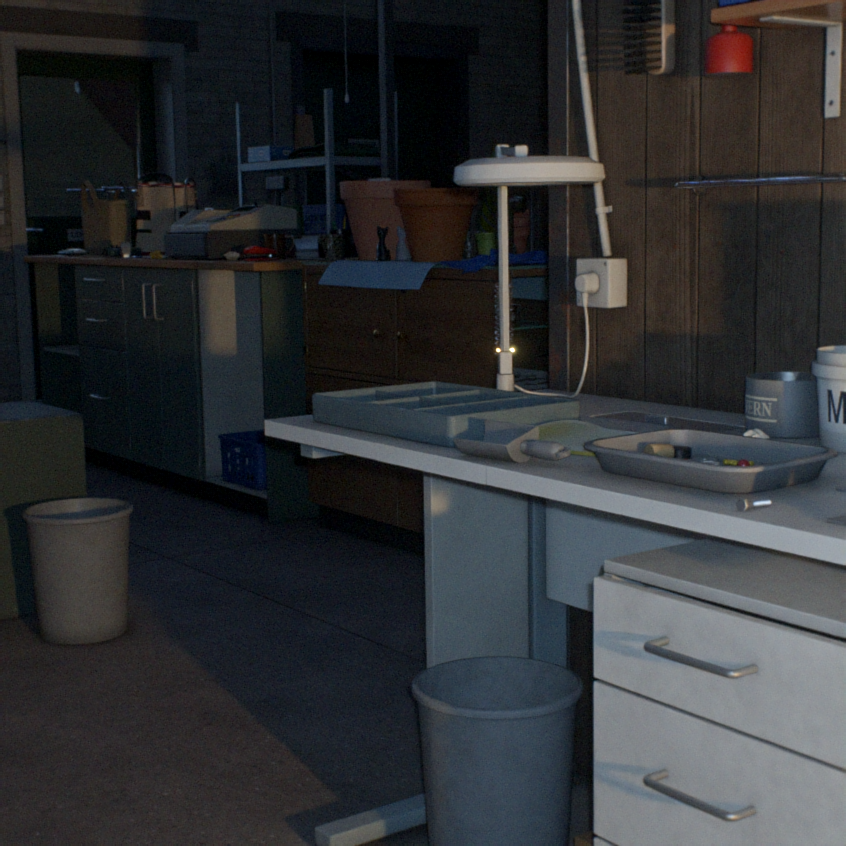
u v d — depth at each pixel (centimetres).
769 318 220.3
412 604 392.0
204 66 877.5
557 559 253.4
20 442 381.4
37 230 845.6
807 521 145.1
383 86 508.0
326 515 493.1
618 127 243.0
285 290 492.6
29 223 848.9
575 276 255.4
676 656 155.5
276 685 325.4
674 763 162.8
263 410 546.6
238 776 272.4
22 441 381.7
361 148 776.0
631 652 166.8
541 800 215.3
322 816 253.5
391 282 432.9
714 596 157.9
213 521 505.9
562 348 259.4
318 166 844.9
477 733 212.0
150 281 553.5
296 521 503.5
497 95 1013.8
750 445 177.3
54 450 387.2
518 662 235.0
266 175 910.7
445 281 419.5
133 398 576.9
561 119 253.8
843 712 142.5
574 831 245.6
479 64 1001.5
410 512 445.8
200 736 294.0
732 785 155.8
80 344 616.7
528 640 257.7
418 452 192.9
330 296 471.8
